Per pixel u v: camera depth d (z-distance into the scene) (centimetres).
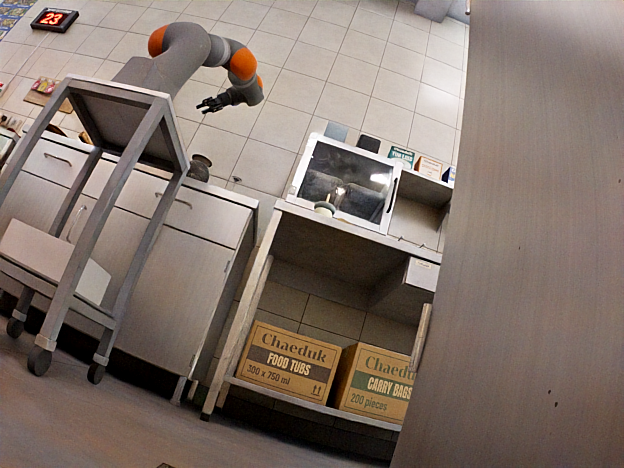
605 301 12.9
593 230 15.1
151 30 265.4
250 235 189.6
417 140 256.7
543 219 19.8
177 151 121.5
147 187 168.2
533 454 13.5
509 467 14.6
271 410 187.7
